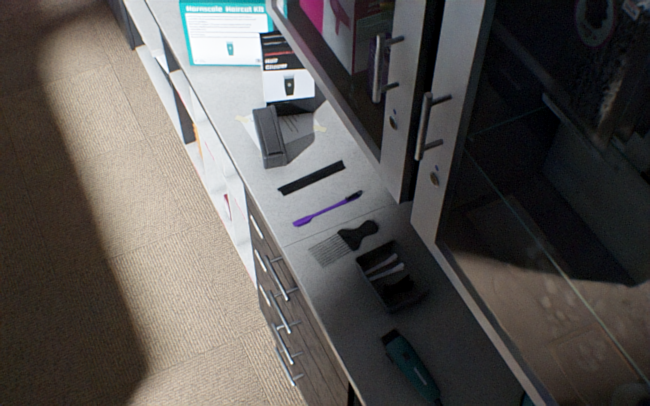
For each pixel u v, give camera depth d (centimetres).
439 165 119.7
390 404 152.7
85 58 343.1
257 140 194.4
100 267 277.5
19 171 304.2
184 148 311.5
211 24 198.9
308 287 168.8
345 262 172.7
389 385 155.1
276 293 200.3
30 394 248.6
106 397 248.0
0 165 306.1
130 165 306.1
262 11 195.2
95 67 339.6
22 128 318.0
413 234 177.2
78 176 302.7
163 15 223.4
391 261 172.3
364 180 186.8
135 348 258.3
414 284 168.8
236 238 265.5
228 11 195.4
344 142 194.1
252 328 262.8
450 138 112.8
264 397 248.0
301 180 186.3
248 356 256.6
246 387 250.0
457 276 129.1
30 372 253.2
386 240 176.2
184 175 303.1
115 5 325.5
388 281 169.2
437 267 171.9
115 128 318.0
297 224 178.4
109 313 266.3
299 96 194.5
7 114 322.7
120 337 260.8
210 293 271.1
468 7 95.3
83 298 269.8
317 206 182.0
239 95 204.0
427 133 119.5
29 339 260.3
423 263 172.5
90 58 343.1
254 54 207.0
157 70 321.7
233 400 247.3
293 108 197.7
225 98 203.3
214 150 245.1
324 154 191.7
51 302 268.9
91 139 314.4
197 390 249.3
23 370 253.6
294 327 208.1
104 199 295.9
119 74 337.1
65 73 337.4
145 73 337.5
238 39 202.8
